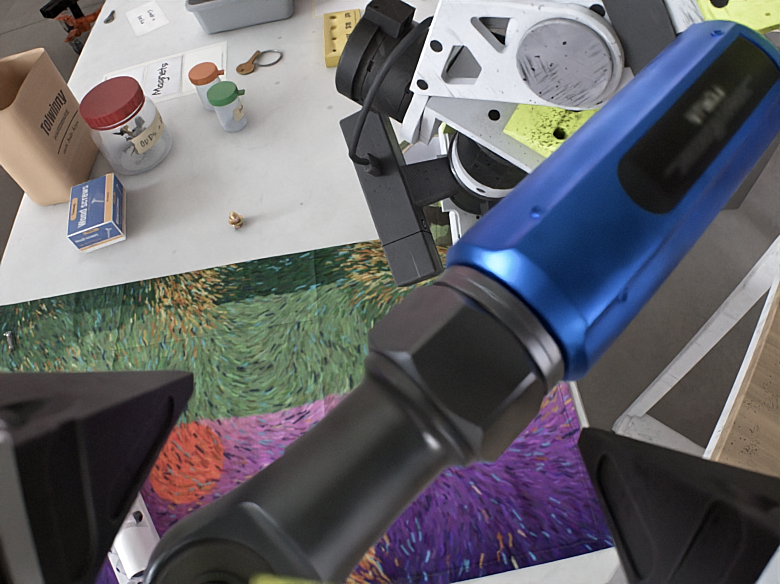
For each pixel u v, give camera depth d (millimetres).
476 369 97
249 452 422
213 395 452
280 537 92
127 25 821
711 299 1270
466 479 397
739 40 122
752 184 1312
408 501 101
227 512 93
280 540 92
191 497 405
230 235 547
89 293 522
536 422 417
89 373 92
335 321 481
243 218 558
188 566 91
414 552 372
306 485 94
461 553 369
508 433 105
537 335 101
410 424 98
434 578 361
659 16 176
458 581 359
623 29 187
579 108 230
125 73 736
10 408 63
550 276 98
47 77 536
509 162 274
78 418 64
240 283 512
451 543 373
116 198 557
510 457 404
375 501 95
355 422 100
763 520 60
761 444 352
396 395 99
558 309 99
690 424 1110
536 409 110
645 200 105
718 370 1169
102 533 73
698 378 1164
